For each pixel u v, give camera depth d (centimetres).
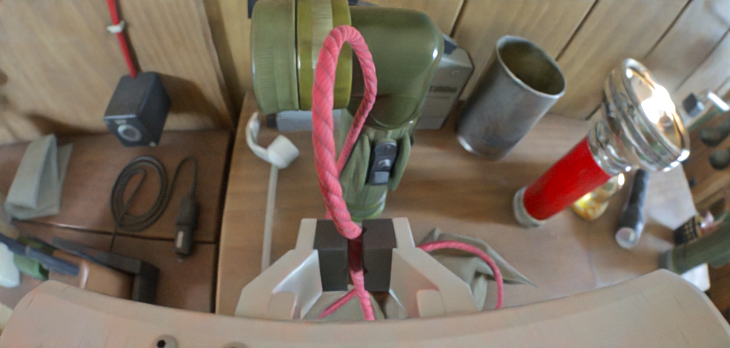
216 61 28.4
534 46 25.8
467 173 31.7
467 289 7.1
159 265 29.2
